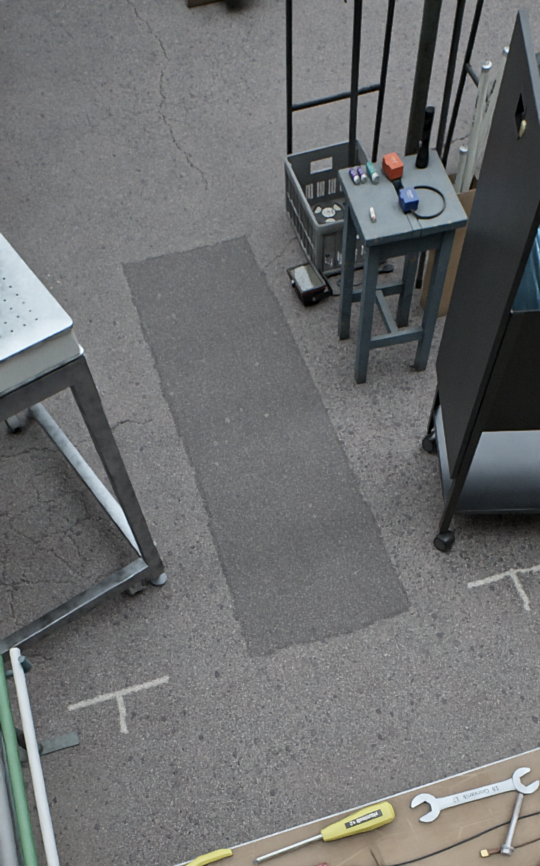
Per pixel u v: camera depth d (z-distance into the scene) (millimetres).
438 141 1812
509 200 1105
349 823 759
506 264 1119
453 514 1681
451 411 1520
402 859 767
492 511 1674
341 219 2268
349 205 1660
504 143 1132
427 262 2022
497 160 1168
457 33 1627
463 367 1406
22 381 1064
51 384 1100
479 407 1348
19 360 1034
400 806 790
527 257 1049
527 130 1026
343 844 775
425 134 1620
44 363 1063
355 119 1704
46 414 1864
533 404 1338
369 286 1731
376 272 1700
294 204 2199
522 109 1074
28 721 1175
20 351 1020
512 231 1089
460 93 2183
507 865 762
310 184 2250
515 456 1730
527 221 1022
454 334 1478
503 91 1140
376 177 1651
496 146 1175
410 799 793
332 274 2198
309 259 2201
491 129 1204
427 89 2148
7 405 1082
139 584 1738
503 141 1137
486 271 1233
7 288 1066
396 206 1635
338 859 769
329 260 2214
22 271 1079
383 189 1658
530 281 1272
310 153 2168
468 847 771
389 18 1947
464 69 2131
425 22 2008
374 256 1659
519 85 1063
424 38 2037
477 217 1290
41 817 1110
